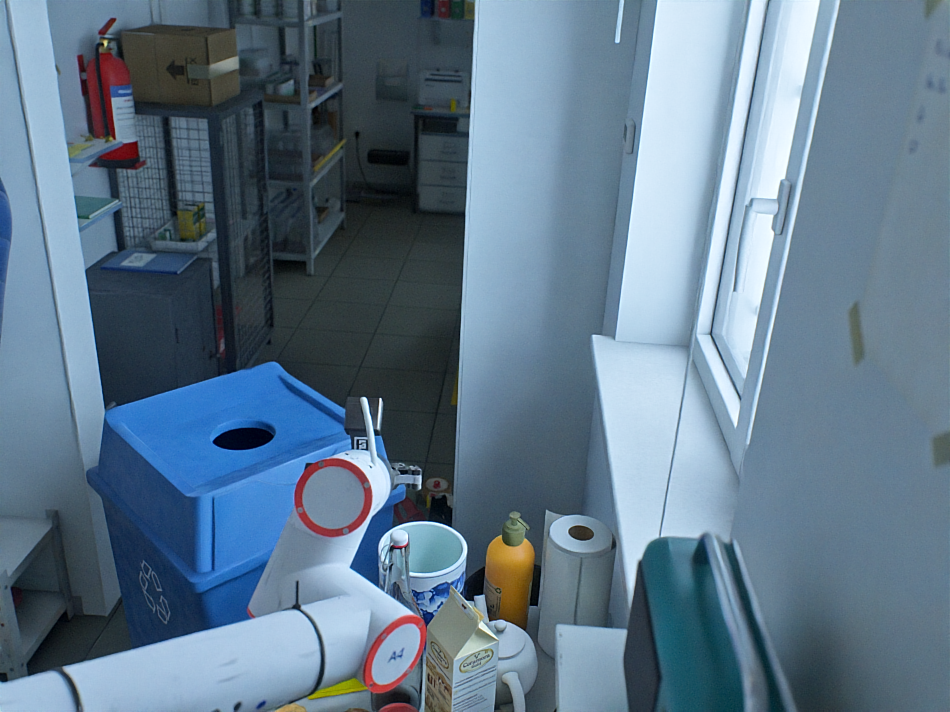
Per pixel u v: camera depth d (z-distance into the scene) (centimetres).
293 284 510.2
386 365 418.3
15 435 233.0
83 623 253.3
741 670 48.5
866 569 52.7
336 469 88.8
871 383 53.8
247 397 207.7
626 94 189.1
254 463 182.4
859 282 56.7
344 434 191.8
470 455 227.9
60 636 248.2
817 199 65.8
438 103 644.8
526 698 138.0
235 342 370.0
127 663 65.9
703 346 171.5
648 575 62.2
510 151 195.4
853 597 54.3
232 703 70.3
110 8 337.3
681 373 171.5
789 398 69.0
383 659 82.7
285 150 499.4
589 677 71.1
